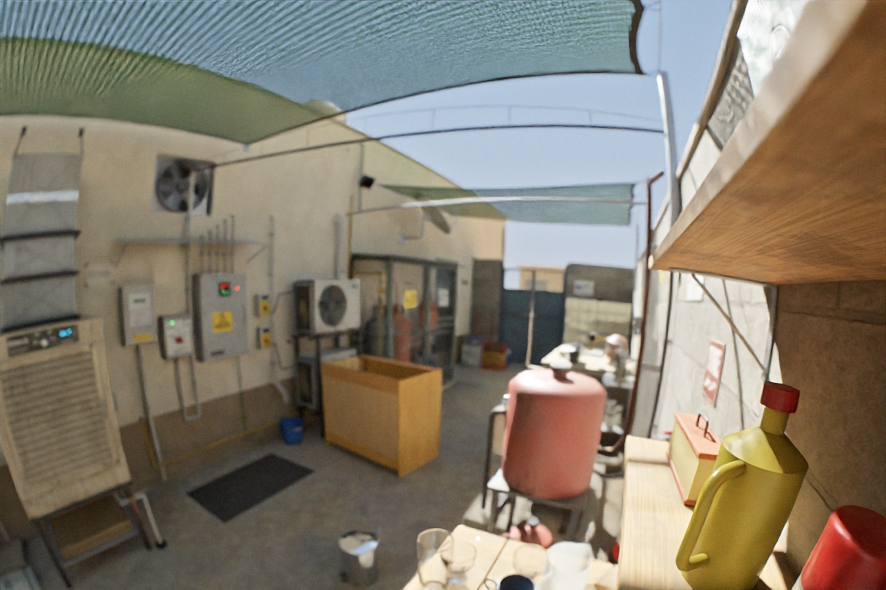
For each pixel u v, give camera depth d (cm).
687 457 46.7
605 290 653.1
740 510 24.2
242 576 171.2
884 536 8.0
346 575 179.5
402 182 496.4
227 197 265.9
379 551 210.2
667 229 185.5
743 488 24.2
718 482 23.4
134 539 174.7
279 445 347.5
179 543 184.7
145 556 163.7
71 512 148.5
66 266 126.1
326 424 351.9
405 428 298.3
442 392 558.6
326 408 346.7
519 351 766.0
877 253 11.6
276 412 364.6
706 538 27.5
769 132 7.1
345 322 382.8
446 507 262.7
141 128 172.5
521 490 139.3
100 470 141.9
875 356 18.0
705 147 82.0
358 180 414.2
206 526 208.0
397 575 190.3
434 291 635.2
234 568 176.0
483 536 97.9
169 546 179.2
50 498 110.9
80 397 130.4
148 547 169.9
